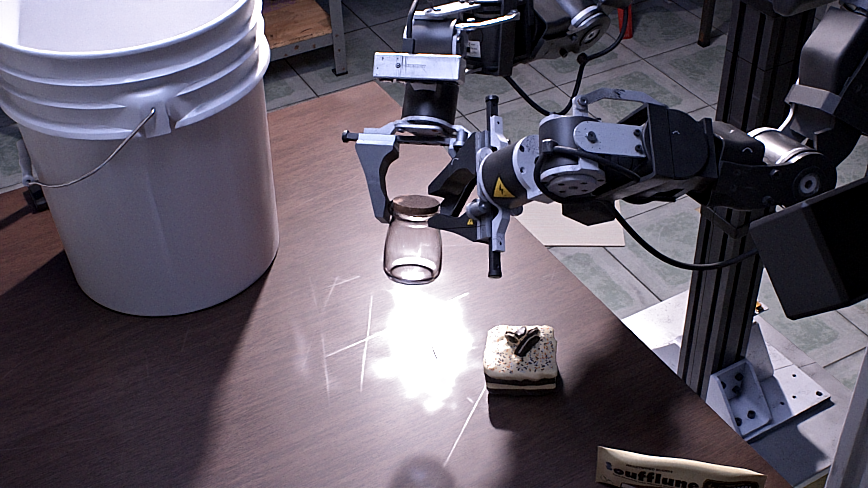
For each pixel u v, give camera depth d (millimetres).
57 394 1222
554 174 926
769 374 1517
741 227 1282
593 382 1214
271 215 1358
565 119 929
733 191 963
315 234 1435
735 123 1220
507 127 2925
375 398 1204
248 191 1278
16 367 1257
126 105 1109
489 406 1190
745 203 971
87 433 1176
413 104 1128
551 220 2595
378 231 1436
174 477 1126
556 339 1269
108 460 1146
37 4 1277
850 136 986
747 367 1452
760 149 961
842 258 268
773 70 1168
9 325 1313
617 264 2471
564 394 1201
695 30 3317
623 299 2379
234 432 1171
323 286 1353
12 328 1309
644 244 1004
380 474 1121
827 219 269
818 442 1442
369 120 1648
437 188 1087
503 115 2972
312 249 1411
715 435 1150
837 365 2207
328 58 3243
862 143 2821
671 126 943
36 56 1077
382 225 1446
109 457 1149
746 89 1185
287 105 3042
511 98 3039
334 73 3163
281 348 1270
